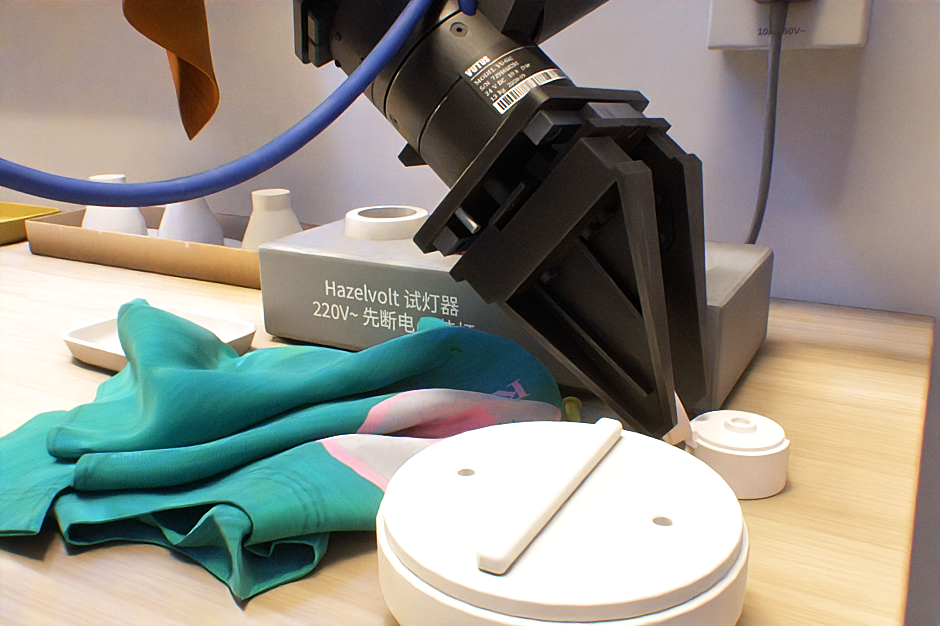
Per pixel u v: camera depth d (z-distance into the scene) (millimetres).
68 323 540
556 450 274
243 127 760
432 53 316
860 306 557
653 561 215
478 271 307
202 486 320
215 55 753
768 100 501
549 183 287
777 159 557
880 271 546
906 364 458
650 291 289
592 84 601
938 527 571
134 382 392
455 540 225
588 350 316
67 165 881
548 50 610
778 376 443
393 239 490
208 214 682
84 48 825
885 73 516
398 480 256
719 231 587
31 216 762
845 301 561
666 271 337
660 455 270
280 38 716
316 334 483
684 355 339
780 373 447
